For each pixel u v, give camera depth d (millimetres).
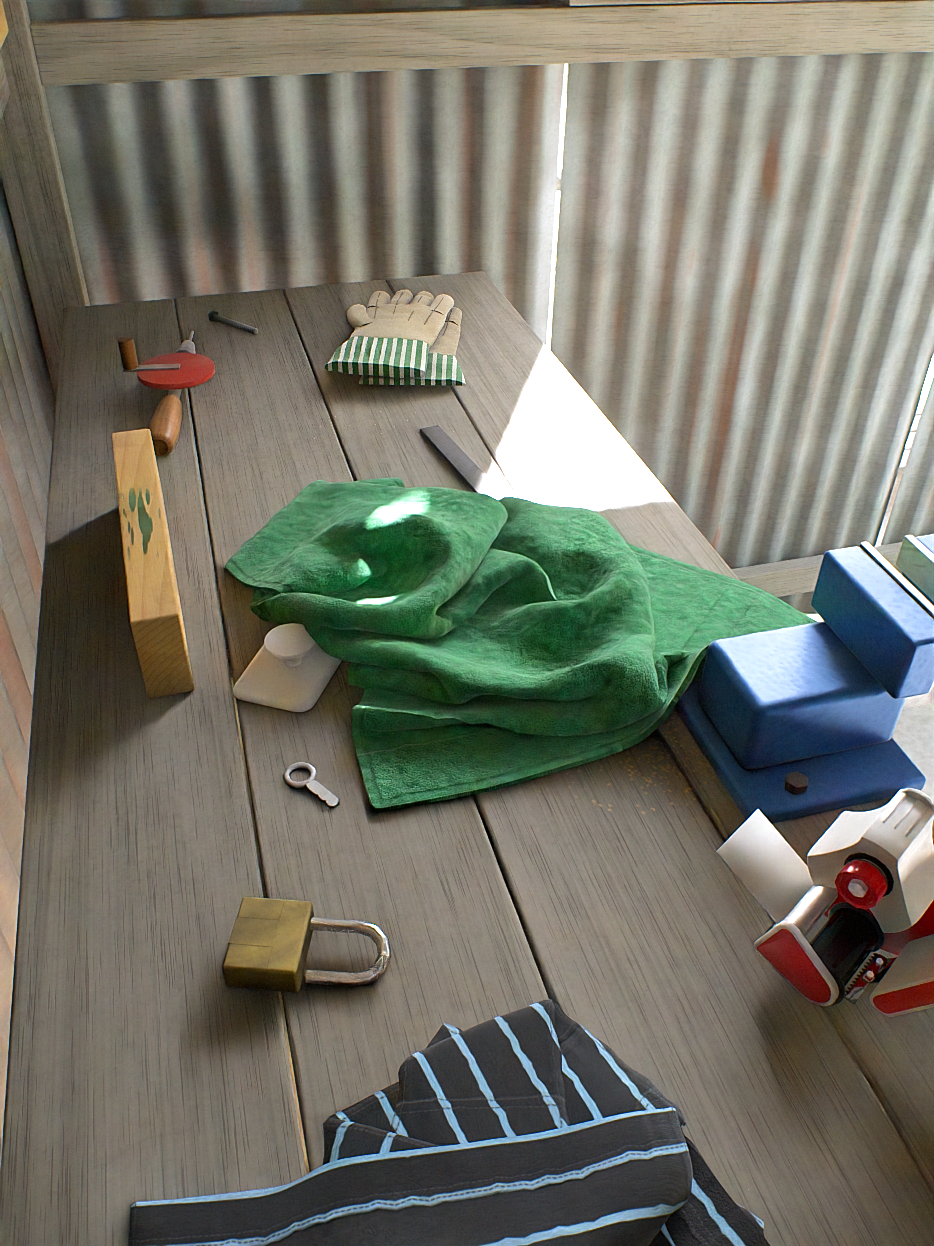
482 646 832
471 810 702
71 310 1393
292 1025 576
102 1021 576
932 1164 519
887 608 678
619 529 979
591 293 1712
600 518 949
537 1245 466
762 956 598
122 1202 500
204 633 849
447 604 862
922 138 1714
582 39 1432
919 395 2046
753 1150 524
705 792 717
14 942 836
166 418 1079
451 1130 516
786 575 2178
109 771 726
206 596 889
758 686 691
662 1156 491
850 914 601
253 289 1561
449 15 1370
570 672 753
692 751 748
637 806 706
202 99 1395
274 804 704
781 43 1507
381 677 785
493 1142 505
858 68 1613
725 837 687
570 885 653
